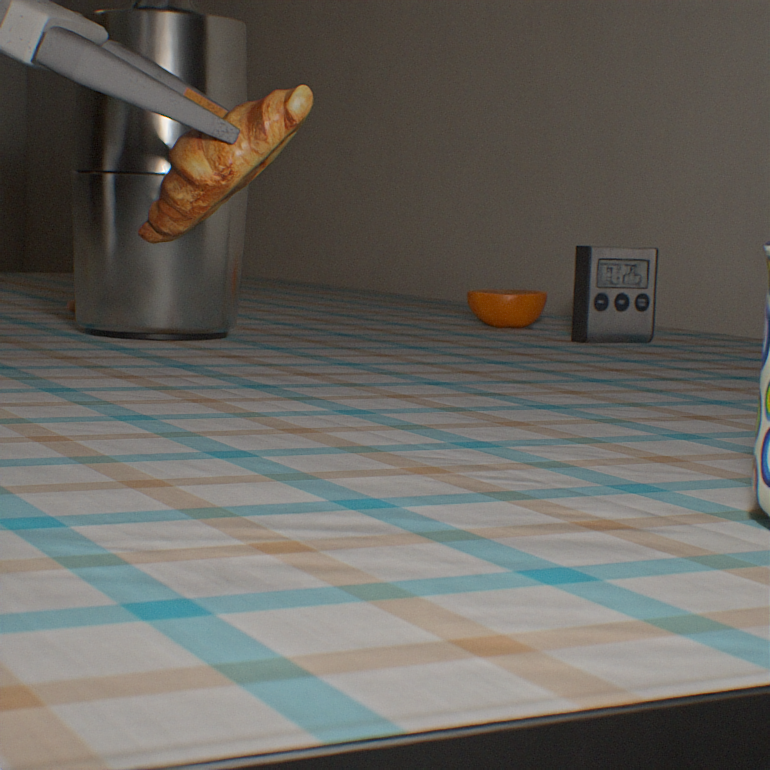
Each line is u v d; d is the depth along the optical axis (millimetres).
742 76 1530
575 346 1264
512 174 1888
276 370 981
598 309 1295
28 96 3690
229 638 364
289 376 948
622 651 365
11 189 3713
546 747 318
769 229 1499
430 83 2057
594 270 1290
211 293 1172
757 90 1512
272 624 377
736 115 1538
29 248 3697
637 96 1675
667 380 1013
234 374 948
